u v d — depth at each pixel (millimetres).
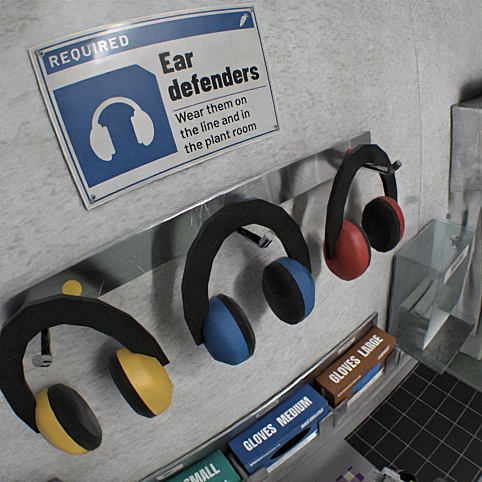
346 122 466
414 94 555
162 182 338
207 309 337
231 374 505
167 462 499
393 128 544
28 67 224
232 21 309
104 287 322
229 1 303
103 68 258
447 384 888
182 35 286
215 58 315
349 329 683
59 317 247
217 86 328
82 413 286
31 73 228
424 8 501
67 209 289
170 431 473
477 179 693
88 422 285
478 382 1537
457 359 1742
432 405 844
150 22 264
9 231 261
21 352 234
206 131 340
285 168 408
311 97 412
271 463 560
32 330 236
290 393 616
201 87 319
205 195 373
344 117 460
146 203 336
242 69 337
